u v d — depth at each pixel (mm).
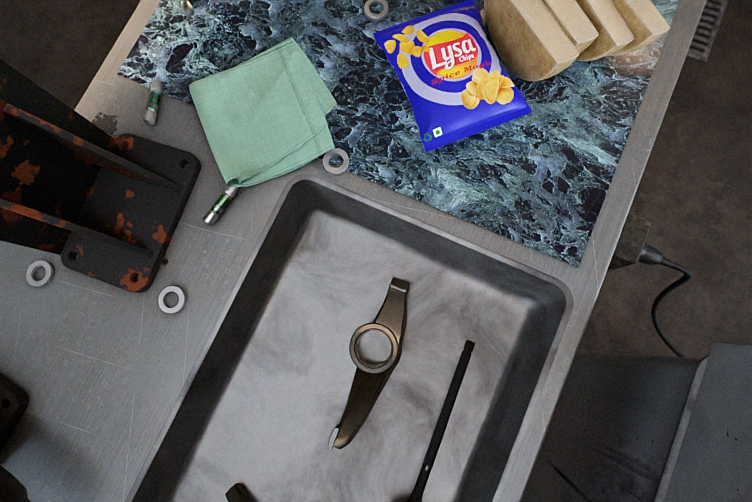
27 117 382
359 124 497
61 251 483
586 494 494
